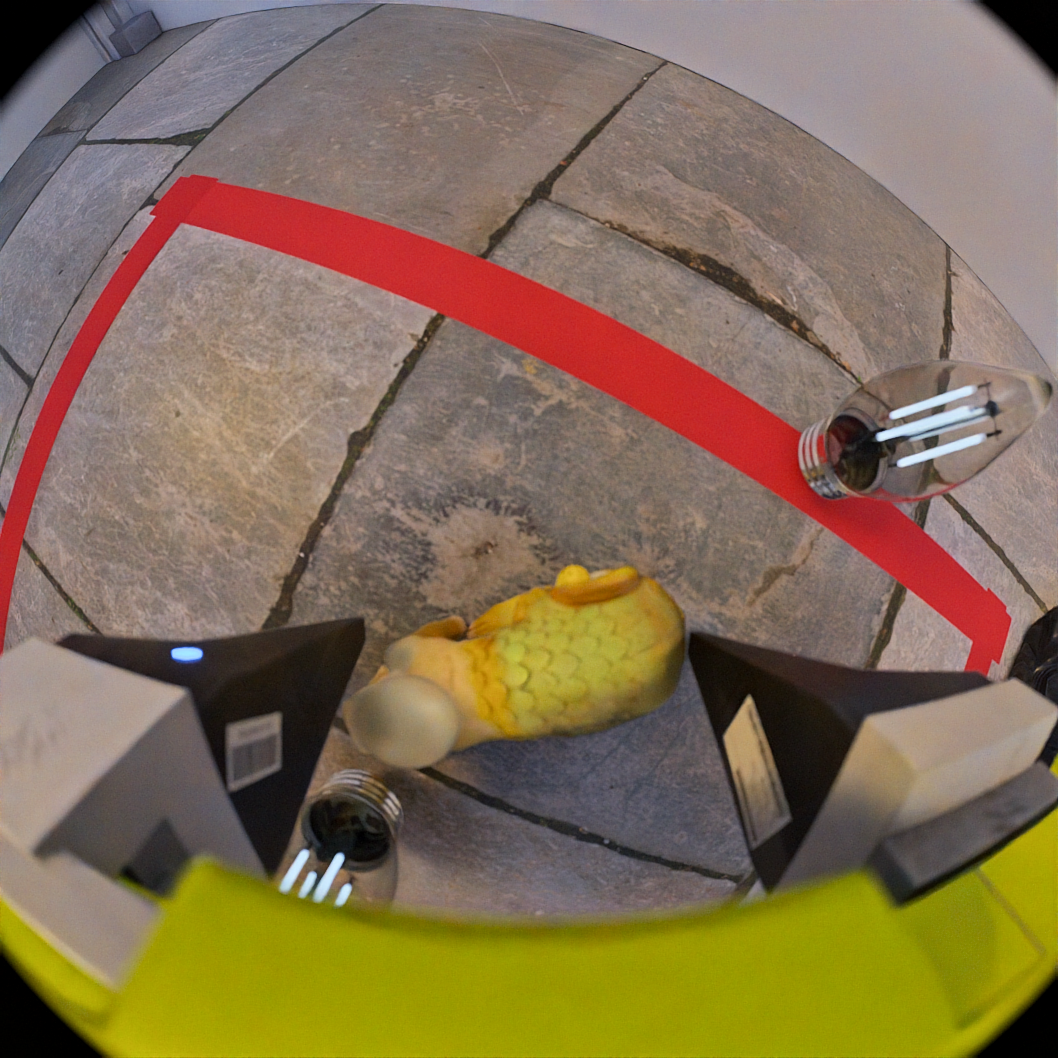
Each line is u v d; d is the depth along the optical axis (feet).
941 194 0.433
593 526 0.427
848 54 0.314
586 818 0.405
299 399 0.417
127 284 0.409
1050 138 0.175
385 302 0.430
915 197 0.479
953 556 0.458
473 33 0.480
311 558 0.407
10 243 0.391
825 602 0.438
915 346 0.478
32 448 0.382
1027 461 0.489
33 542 0.375
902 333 0.478
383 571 0.411
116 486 0.394
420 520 0.417
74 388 0.394
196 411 0.408
